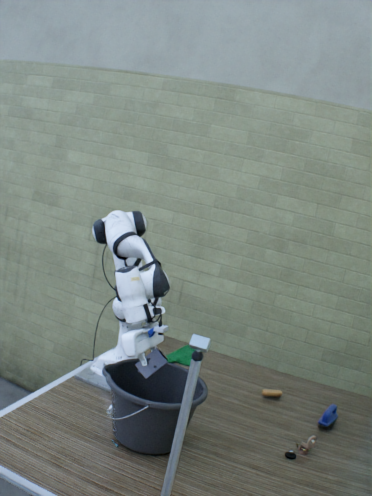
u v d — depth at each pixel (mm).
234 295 2907
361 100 2557
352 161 2606
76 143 3194
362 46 2522
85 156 3177
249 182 2819
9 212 3437
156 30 2933
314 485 1627
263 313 2855
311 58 2629
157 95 2968
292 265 2773
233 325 2924
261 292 2849
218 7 2784
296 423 2074
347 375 2708
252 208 2826
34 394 1899
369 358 2657
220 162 2868
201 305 2984
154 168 3015
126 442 1646
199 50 2850
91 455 1587
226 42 2789
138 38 2980
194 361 1187
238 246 2874
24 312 3466
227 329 2940
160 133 2982
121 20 3010
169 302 3056
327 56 2596
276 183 2765
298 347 2797
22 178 3372
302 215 2729
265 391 2266
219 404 2137
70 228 3262
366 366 2666
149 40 2955
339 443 1947
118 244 1878
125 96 3043
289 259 2776
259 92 2751
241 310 2899
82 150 3182
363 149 2579
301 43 2639
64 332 3355
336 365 2727
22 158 3359
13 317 3509
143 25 2960
